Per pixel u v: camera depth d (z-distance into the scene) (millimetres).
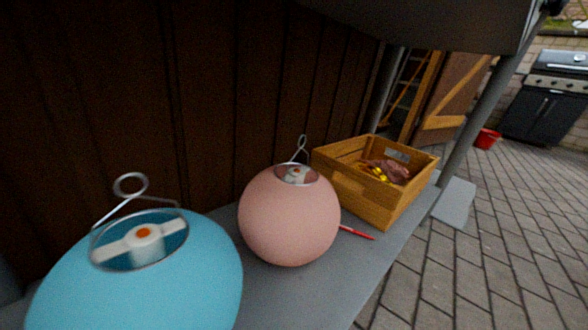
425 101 1738
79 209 378
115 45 325
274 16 491
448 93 1806
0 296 286
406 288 648
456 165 788
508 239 950
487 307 633
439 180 839
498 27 385
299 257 351
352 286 403
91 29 301
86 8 290
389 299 608
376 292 621
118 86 347
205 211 585
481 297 661
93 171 364
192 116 452
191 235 229
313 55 631
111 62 329
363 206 574
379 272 441
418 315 580
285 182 353
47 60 279
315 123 784
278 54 543
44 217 349
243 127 550
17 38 261
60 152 330
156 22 348
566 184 1743
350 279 416
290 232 330
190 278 201
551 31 3061
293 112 672
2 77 265
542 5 403
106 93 340
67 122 316
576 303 696
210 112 476
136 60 350
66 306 167
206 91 451
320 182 376
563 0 382
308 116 724
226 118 511
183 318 188
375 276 431
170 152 451
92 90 327
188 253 212
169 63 383
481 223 1032
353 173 570
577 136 3159
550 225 1117
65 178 347
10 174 303
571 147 3221
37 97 291
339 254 467
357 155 905
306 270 418
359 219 587
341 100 845
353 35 715
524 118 2940
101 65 323
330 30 639
